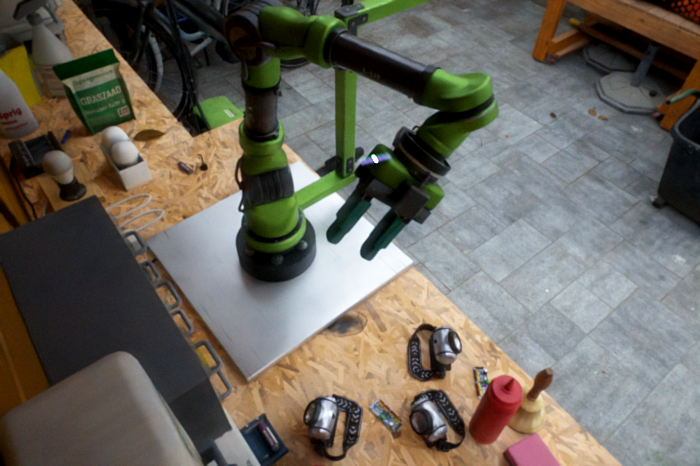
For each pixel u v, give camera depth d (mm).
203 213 1168
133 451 312
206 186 1253
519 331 2096
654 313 2171
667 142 2948
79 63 1258
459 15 3923
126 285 622
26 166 1237
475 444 860
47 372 546
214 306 1004
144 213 1182
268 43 633
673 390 1944
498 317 2138
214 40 3581
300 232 1009
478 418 816
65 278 627
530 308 2171
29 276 628
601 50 3482
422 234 2432
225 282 1043
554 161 2811
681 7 2733
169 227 1162
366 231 1144
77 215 696
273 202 957
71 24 1766
